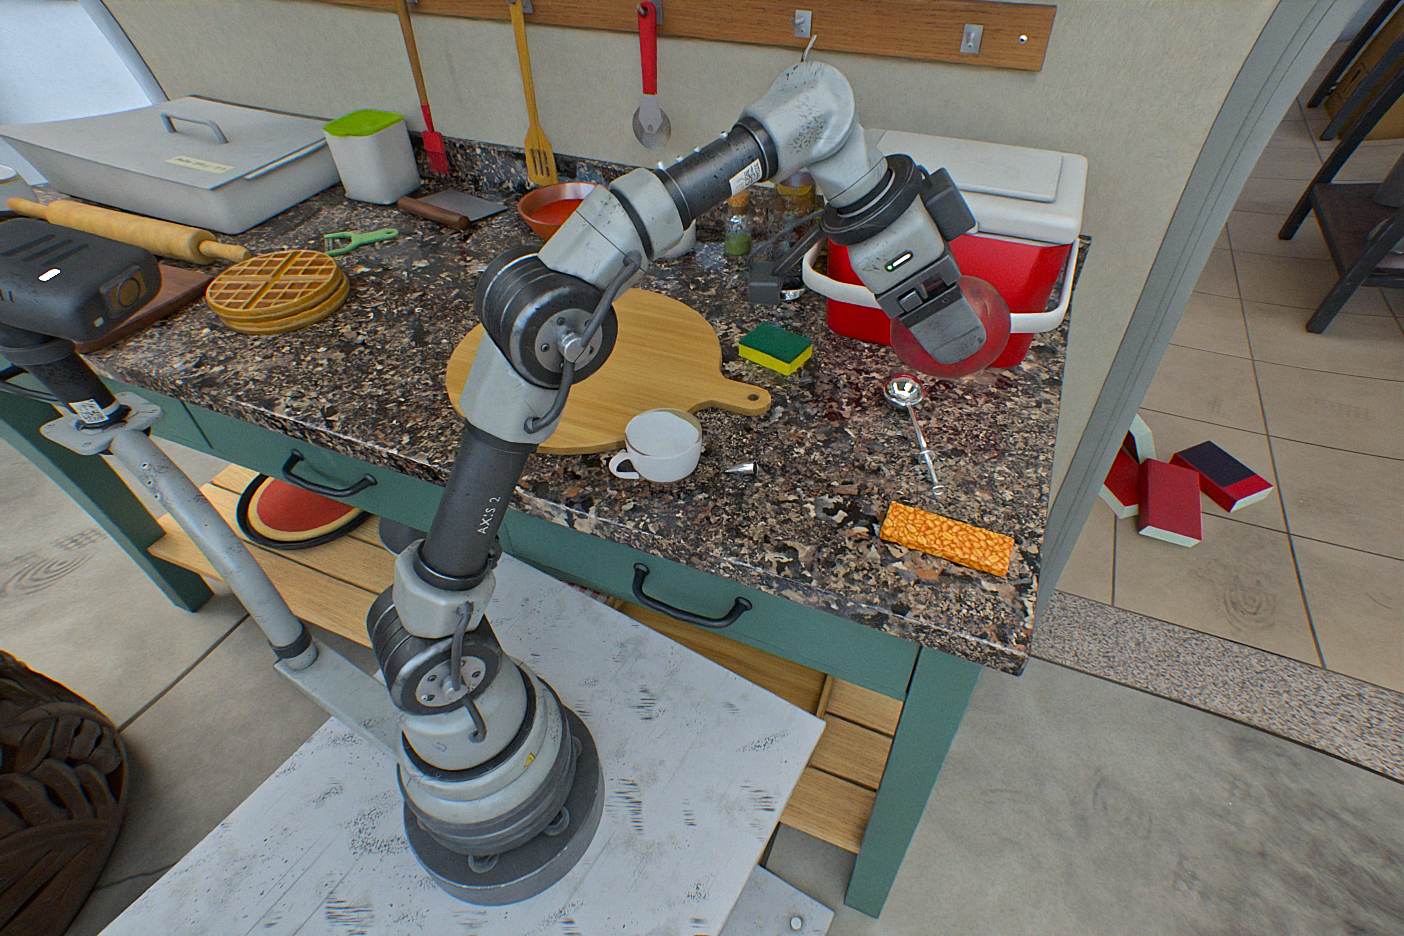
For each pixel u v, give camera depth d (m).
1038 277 0.836
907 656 0.764
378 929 0.637
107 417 0.633
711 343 0.964
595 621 0.863
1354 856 1.348
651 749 0.750
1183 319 2.590
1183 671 1.584
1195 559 1.806
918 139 0.930
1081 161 0.896
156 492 0.585
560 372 0.417
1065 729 1.493
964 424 0.859
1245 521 1.895
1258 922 1.267
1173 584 1.752
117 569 1.842
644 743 0.754
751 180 0.438
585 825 0.658
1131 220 1.000
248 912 0.653
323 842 0.689
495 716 0.546
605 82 1.175
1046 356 0.955
